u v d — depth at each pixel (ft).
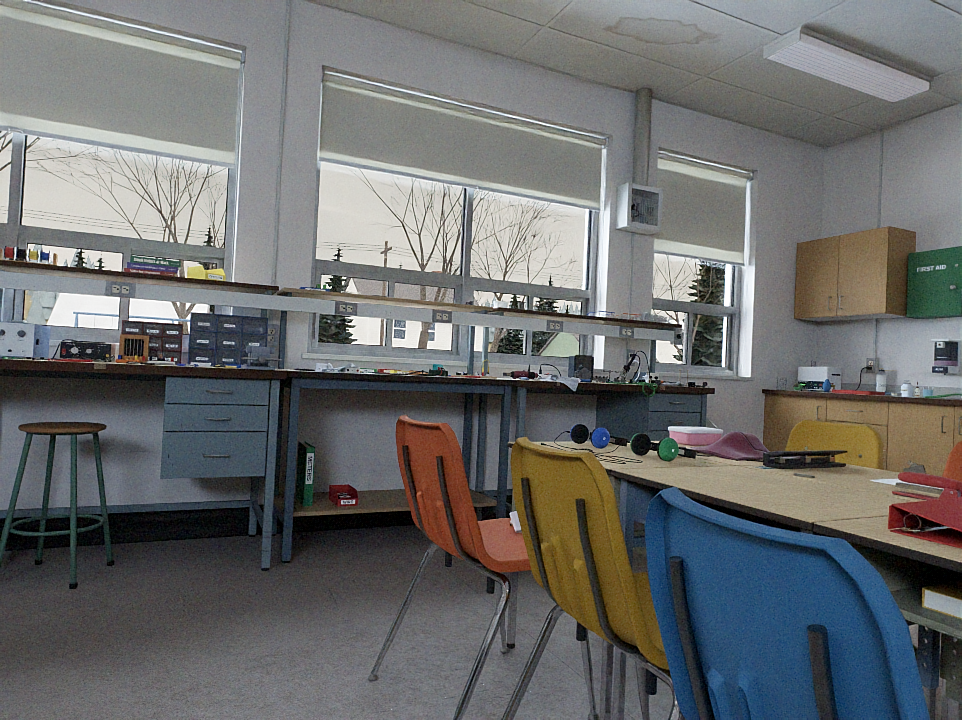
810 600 2.020
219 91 11.452
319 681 6.268
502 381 11.347
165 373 8.777
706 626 2.551
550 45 13.008
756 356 16.708
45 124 10.339
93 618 7.502
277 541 11.063
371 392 12.344
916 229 15.435
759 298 16.749
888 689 1.843
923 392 14.578
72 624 7.310
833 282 16.200
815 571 1.997
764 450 6.988
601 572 3.865
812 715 2.085
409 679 6.393
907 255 15.293
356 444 12.222
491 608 8.410
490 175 13.735
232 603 8.162
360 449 12.255
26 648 6.671
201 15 11.054
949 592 3.555
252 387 9.408
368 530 12.087
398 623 6.449
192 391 9.067
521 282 14.327
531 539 4.561
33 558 9.555
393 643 7.207
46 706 5.602
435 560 10.397
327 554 10.447
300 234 11.771
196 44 11.165
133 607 7.883
